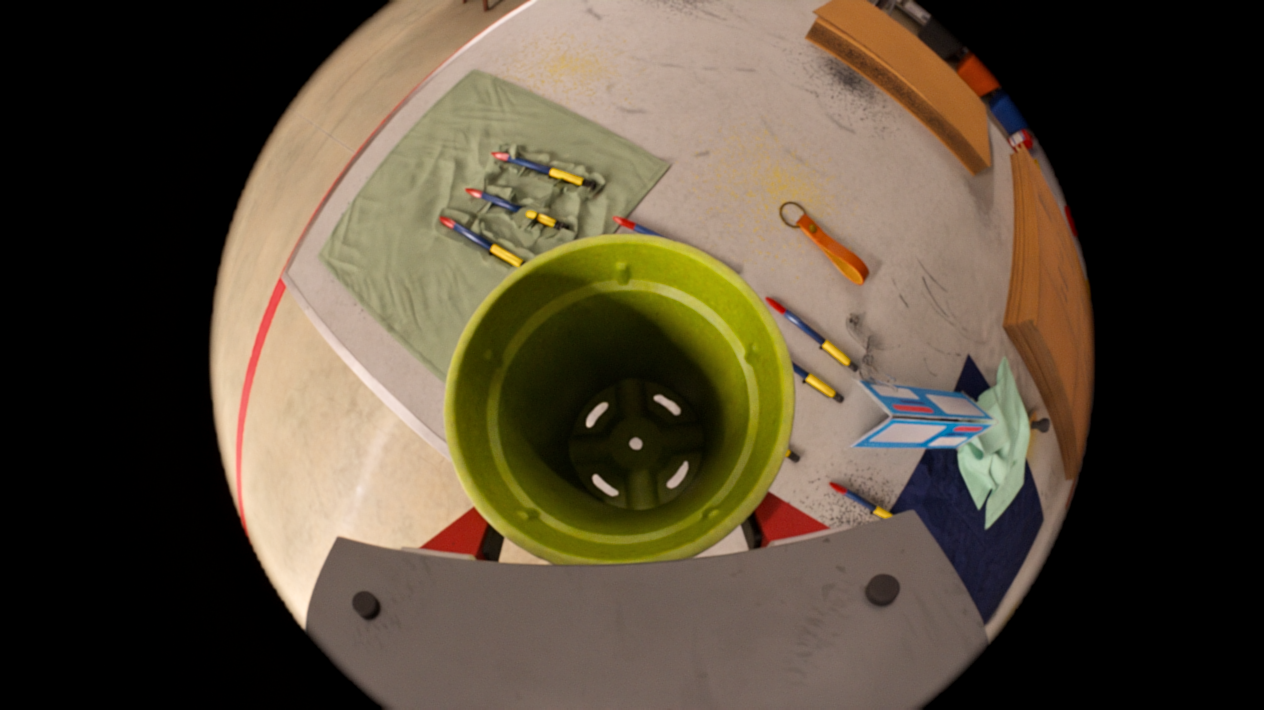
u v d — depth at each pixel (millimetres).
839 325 420
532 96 405
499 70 406
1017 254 457
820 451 408
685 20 440
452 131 393
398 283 375
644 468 170
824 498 404
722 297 117
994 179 489
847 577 52
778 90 441
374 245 374
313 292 362
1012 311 439
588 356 160
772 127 433
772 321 105
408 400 369
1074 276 414
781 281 417
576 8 426
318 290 363
